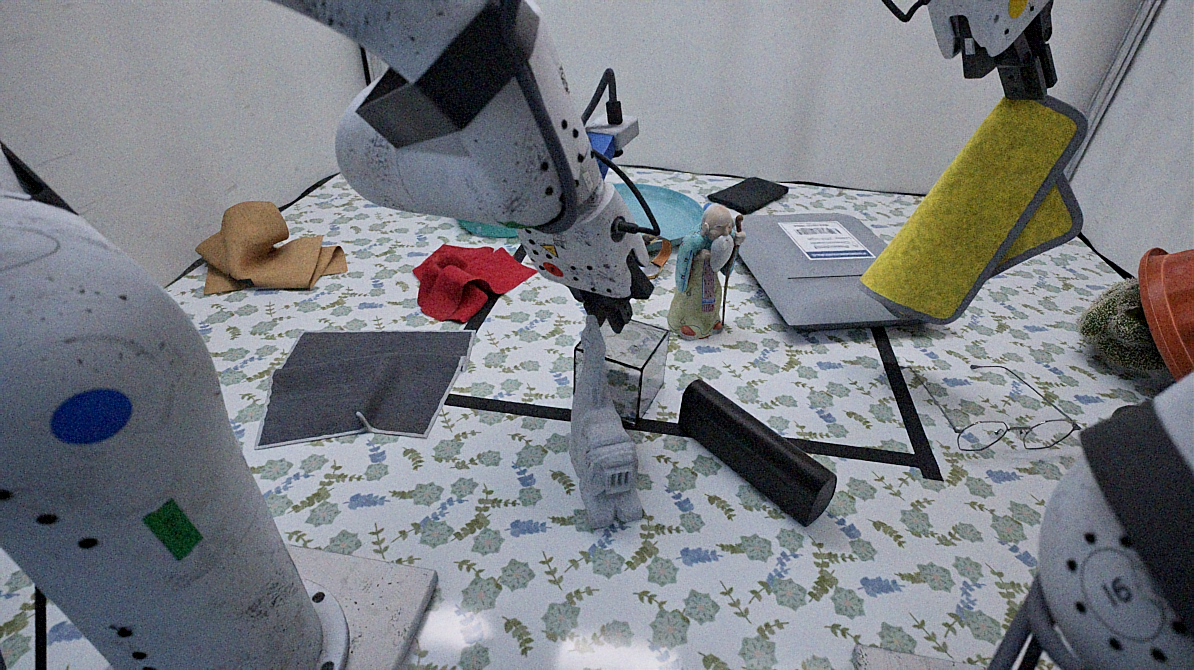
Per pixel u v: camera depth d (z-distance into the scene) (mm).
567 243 468
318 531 502
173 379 236
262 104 938
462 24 235
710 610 461
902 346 764
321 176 1121
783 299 770
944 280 602
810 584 483
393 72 310
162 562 268
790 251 851
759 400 665
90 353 208
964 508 554
